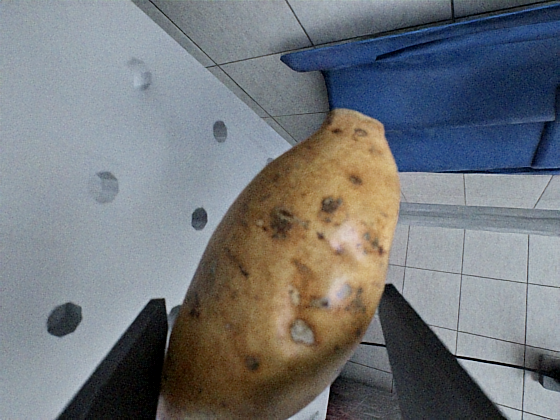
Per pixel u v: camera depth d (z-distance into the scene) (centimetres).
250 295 7.8
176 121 16.1
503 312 86.5
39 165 11.1
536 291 84.4
